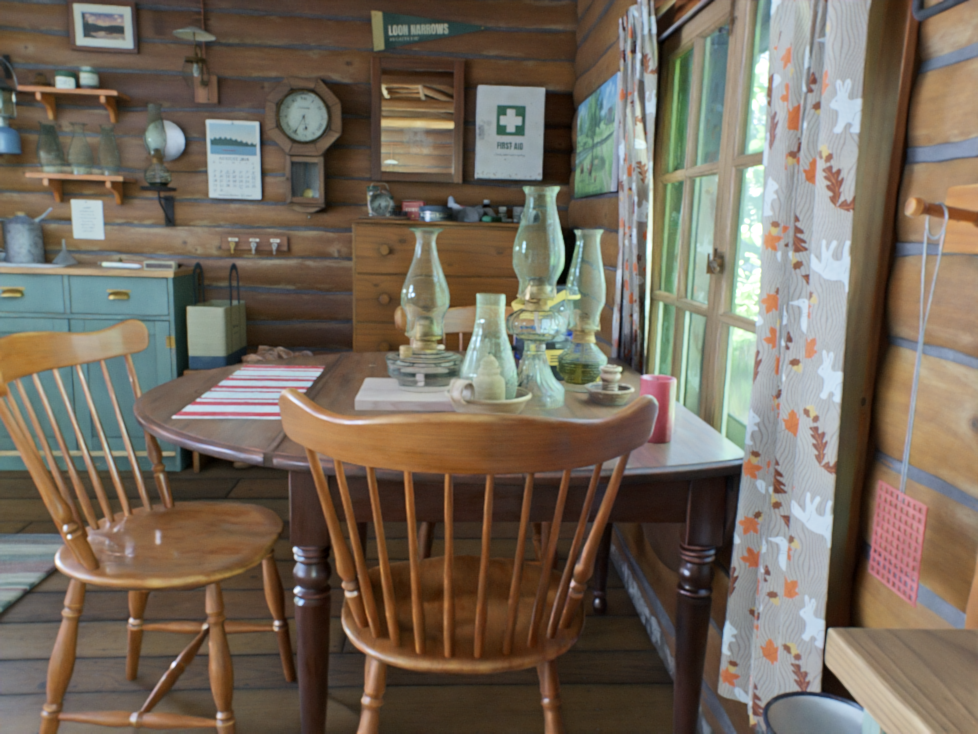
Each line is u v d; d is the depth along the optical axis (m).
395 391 1.661
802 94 1.090
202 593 2.392
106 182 3.520
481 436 1.044
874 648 0.484
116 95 3.441
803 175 1.092
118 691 1.900
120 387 3.450
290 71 3.610
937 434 0.968
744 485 1.243
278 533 1.710
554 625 1.285
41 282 3.345
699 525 1.419
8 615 2.245
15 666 1.997
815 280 1.083
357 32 3.595
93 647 2.086
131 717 1.554
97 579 1.481
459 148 3.683
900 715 0.430
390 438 1.059
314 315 3.812
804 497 1.121
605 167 2.831
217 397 1.650
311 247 3.750
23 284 3.342
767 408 1.211
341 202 3.731
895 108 1.038
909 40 1.021
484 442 1.048
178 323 3.462
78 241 3.683
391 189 3.726
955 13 0.958
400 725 1.789
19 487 3.281
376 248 3.319
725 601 1.662
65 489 1.639
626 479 1.228
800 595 1.137
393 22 3.592
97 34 3.522
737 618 1.273
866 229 1.100
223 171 3.651
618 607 2.371
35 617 2.236
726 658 1.290
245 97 3.614
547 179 3.769
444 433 1.043
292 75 3.618
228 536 1.698
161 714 1.555
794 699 0.977
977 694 0.441
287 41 3.589
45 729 1.557
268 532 1.717
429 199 3.747
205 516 1.818
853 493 1.127
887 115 1.056
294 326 3.819
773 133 1.165
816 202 1.073
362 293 3.348
